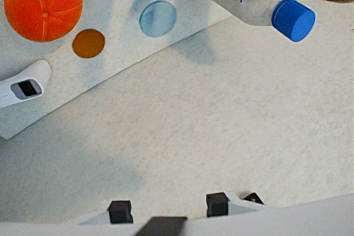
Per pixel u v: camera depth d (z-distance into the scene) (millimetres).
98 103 389
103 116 372
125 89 393
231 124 318
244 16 262
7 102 303
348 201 71
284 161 275
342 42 355
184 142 318
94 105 389
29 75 288
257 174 275
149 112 357
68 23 244
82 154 342
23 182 336
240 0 249
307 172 261
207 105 342
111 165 322
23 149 372
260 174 274
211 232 66
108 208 111
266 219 69
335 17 392
